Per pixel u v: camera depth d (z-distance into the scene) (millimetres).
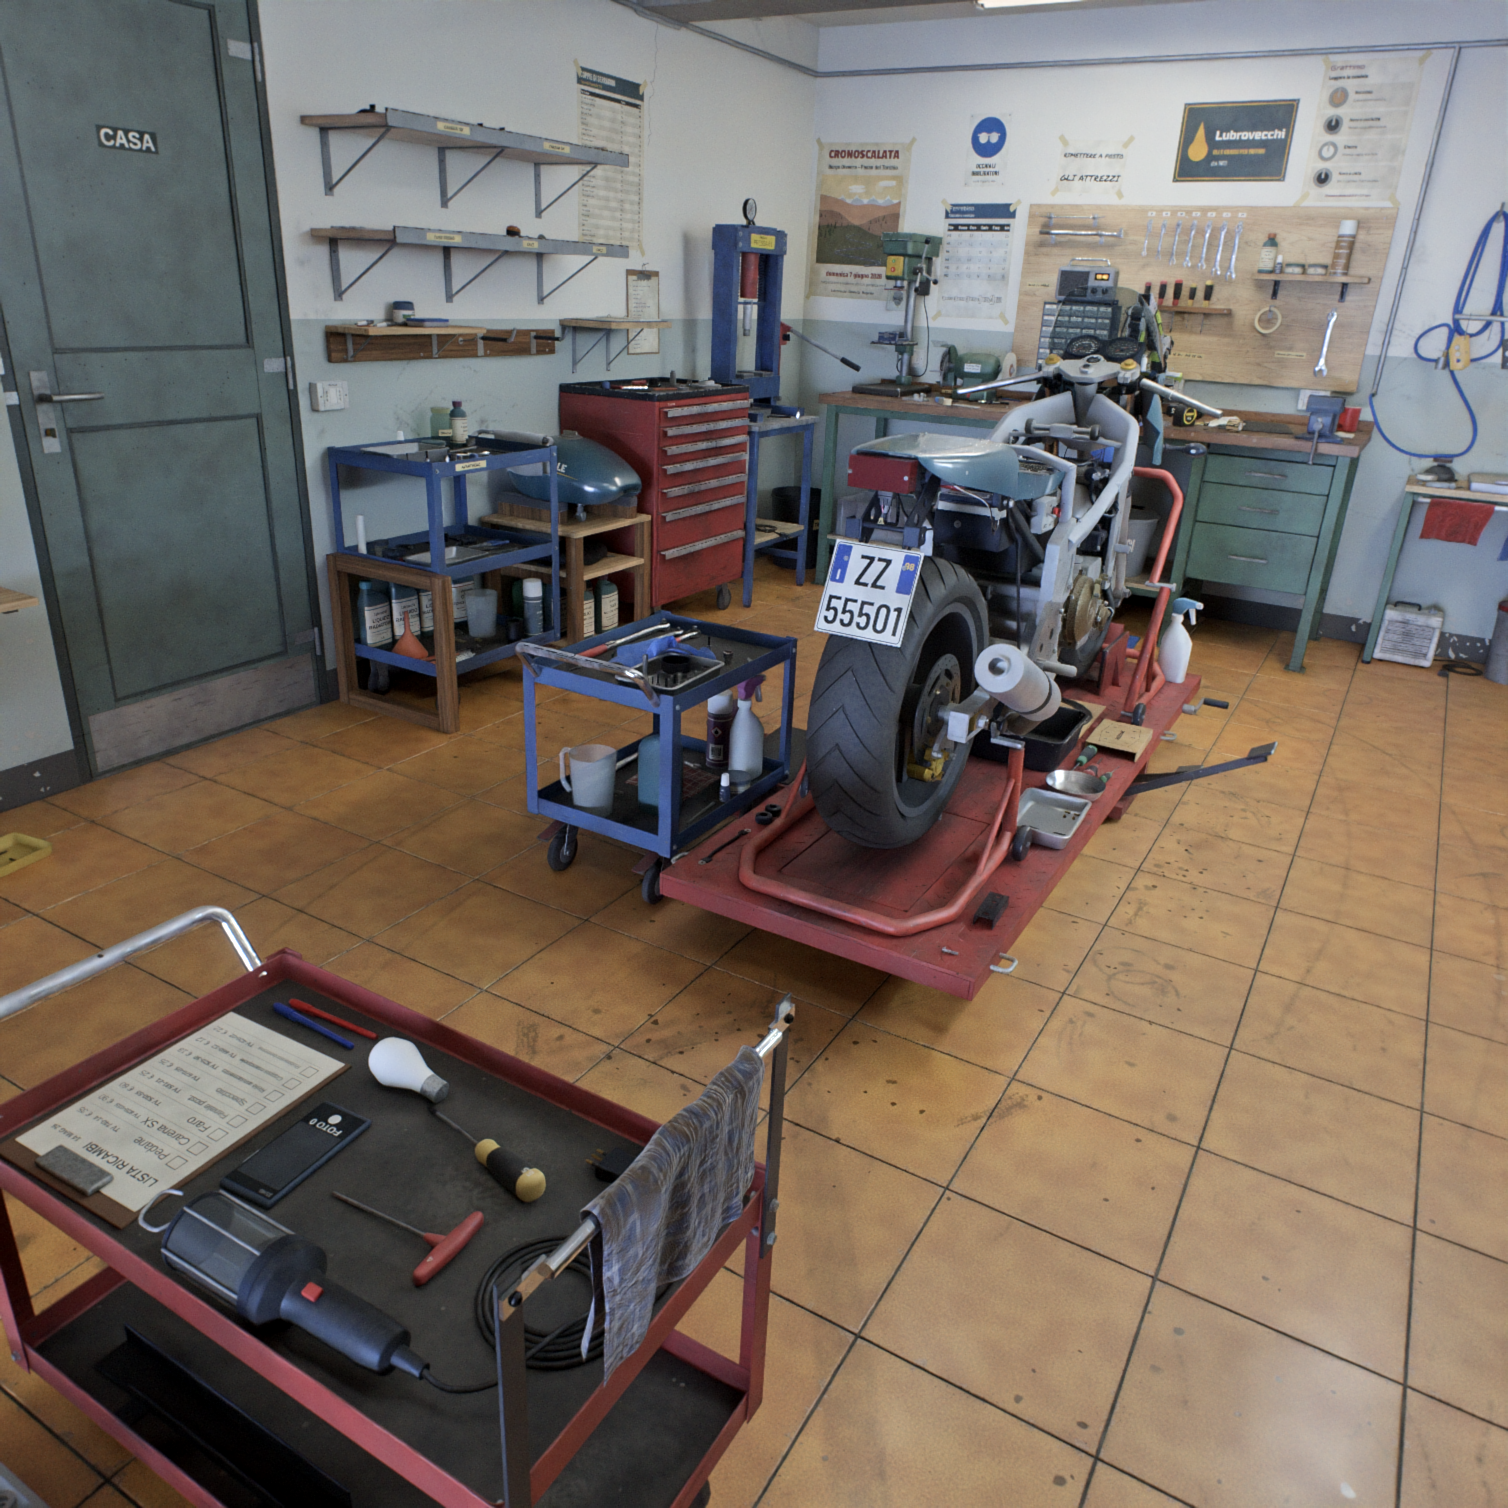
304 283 3368
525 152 3707
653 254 4747
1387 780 3589
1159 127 4849
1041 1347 1593
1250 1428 1492
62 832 2872
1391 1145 2013
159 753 3316
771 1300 1646
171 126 2945
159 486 3141
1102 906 2761
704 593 5359
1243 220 4773
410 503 3918
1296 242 4702
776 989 2374
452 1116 1304
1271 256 4676
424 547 3886
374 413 3698
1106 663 3568
